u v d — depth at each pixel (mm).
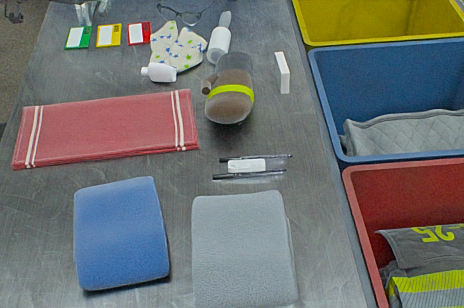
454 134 1554
